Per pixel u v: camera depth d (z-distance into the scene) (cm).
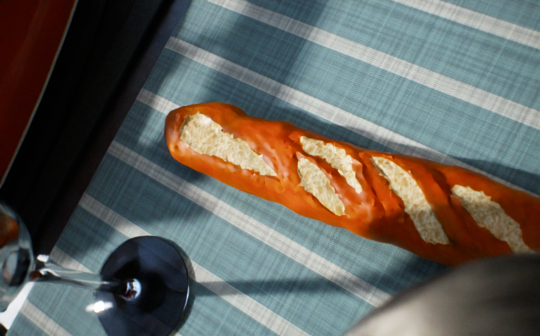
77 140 42.6
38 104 41.5
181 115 35.7
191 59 39.7
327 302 32.9
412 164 30.3
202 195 37.1
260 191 33.7
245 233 35.5
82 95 44.2
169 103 39.5
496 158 31.4
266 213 35.3
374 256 32.6
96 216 39.6
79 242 39.6
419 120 33.3
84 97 43.2
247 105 37.4
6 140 40.6
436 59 33.8
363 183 30.8
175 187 37.9
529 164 30.8
